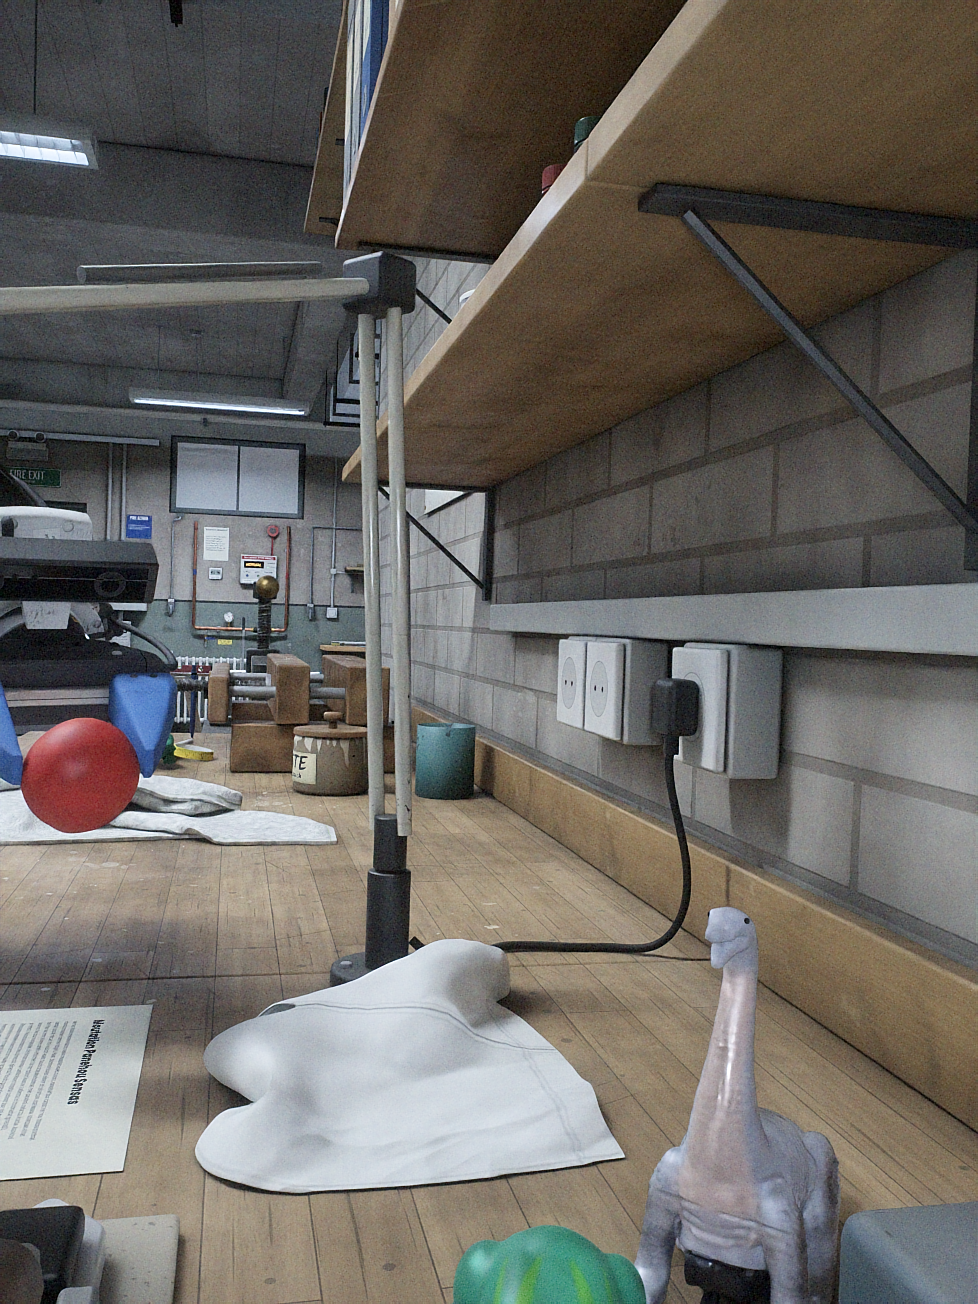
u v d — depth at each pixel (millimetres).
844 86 427
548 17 1027
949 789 610
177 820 1207
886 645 614
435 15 1030
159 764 1787
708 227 536
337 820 1339
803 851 762
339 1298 397
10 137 4002
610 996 731
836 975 671
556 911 944
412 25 1049
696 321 754
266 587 2495
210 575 10394
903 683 654
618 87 1155
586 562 1248
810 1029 683
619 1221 455
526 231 632
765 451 832
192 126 5146
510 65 1117
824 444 749
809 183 519
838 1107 571
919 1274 235
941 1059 572
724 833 883
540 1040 645
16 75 4720
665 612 929
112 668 674
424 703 2267
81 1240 380
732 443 888
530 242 622
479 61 1111
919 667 639
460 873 1076
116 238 5548
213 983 731
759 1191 373
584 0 998
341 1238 435
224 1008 685
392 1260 422
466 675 1869
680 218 567
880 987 626
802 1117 558
